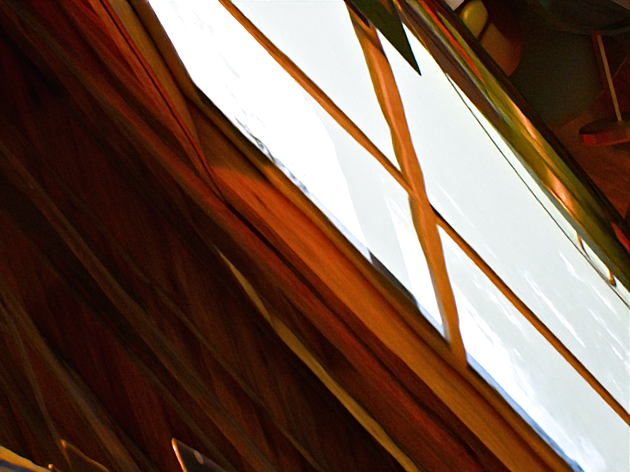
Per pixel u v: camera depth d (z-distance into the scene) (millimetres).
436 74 128
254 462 108
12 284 110
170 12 116
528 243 123
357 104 120
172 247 111
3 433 110
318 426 109
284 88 117
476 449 112
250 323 110
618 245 134
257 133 115
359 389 111
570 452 115
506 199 124
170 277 110
